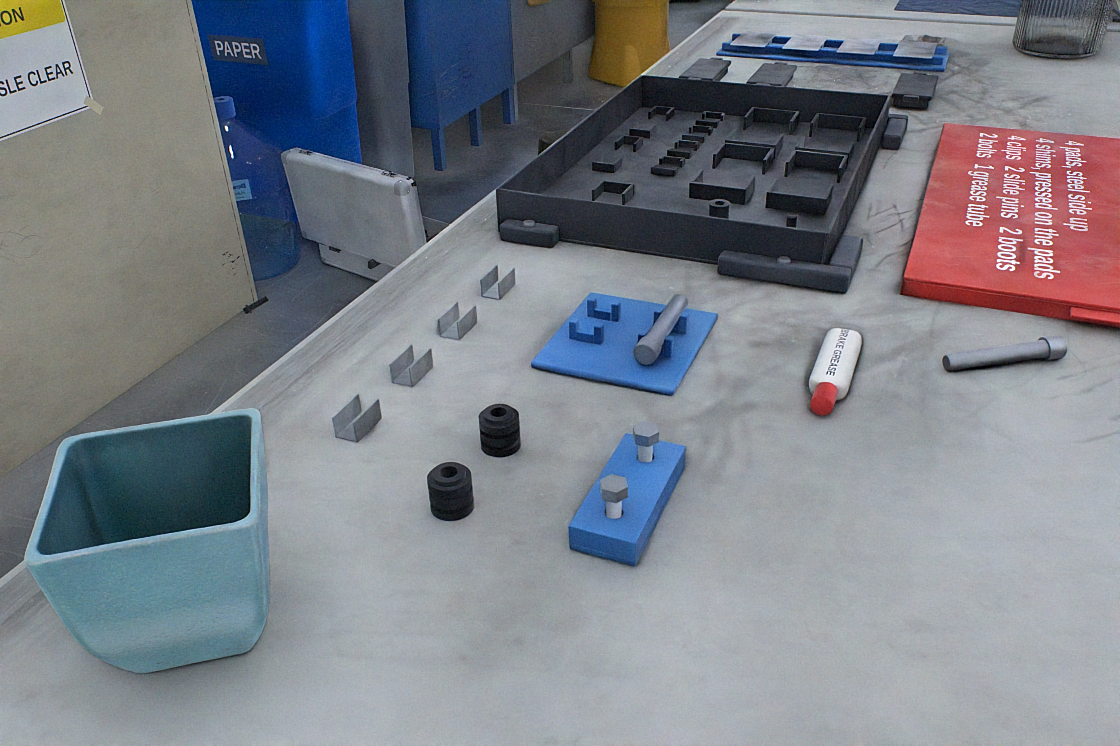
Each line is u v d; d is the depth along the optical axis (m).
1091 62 1.236
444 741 0.392
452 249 0.802
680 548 0.485
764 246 0.737
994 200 0.819
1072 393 0.593
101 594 0.376
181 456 0.445
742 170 0.931
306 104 2.781
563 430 0.575
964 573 0.464
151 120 2.150
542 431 0.575
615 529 0.475
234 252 2.485
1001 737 0.385
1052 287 0.681
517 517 0.509
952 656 0.421
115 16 2.010
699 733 0.391
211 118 2.320
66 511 0.405
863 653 0.424
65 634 0.448
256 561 0.387
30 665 0.432
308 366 0.647
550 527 0.501
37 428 2.023
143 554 0.370
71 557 0.361
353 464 0.553
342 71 2.837
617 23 4.148
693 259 0.767
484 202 0.889
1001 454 0.543
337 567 0.480
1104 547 0.476
